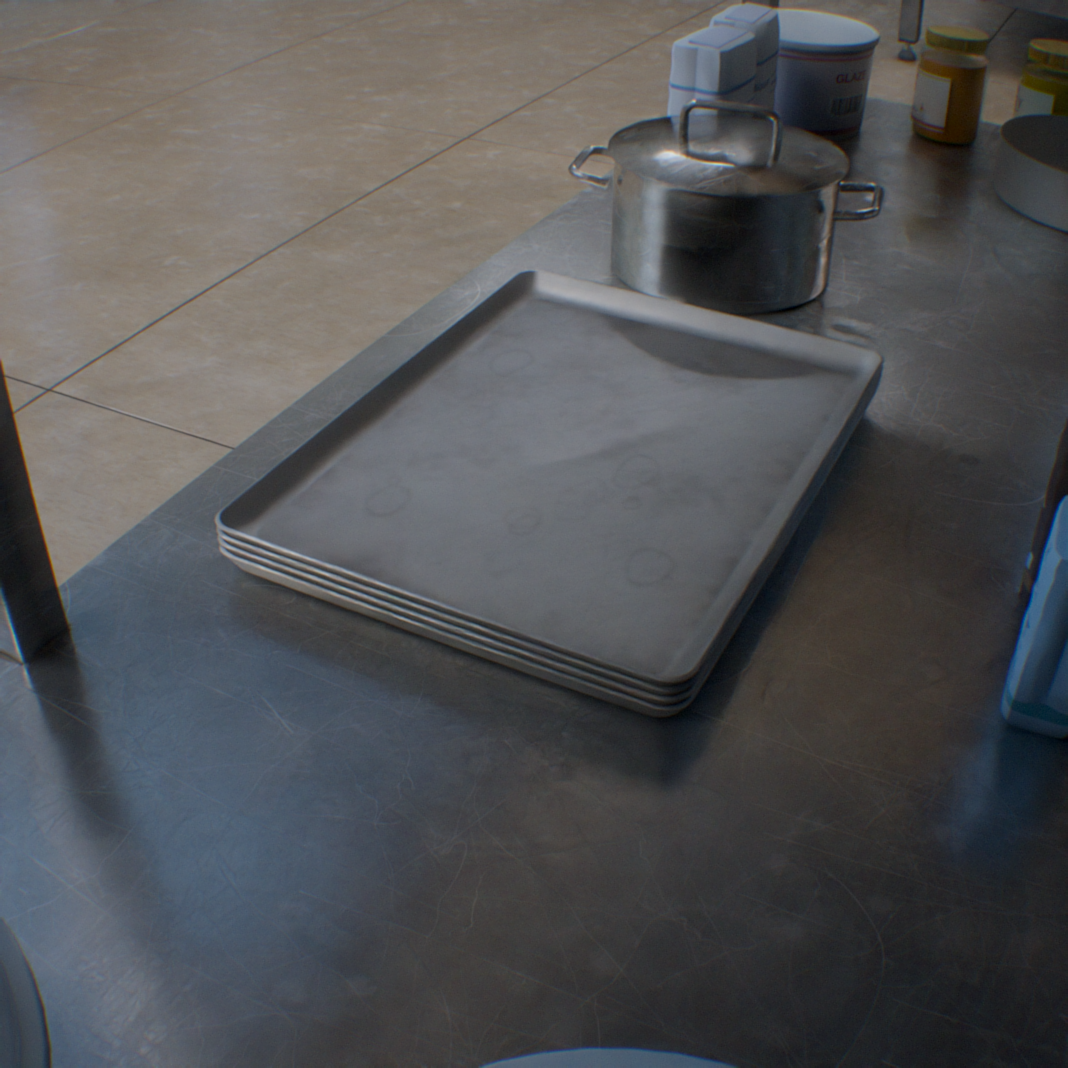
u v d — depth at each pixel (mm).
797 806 618
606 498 791
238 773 634
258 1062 499
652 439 846
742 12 1265
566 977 538
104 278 1576
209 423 1286
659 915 565
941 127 1415
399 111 2113
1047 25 2876
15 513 657
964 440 895
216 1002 523
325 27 2615
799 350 941
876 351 918
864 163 1365
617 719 669
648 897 574
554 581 724
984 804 616
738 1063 501
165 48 2517
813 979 535
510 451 833
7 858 582
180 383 1353
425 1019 520
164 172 1889
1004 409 932
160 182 1854
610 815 615
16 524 660
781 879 581
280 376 1364
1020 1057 495
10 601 671
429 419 865
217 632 722
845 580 764
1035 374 979
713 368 926
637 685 647
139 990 526
